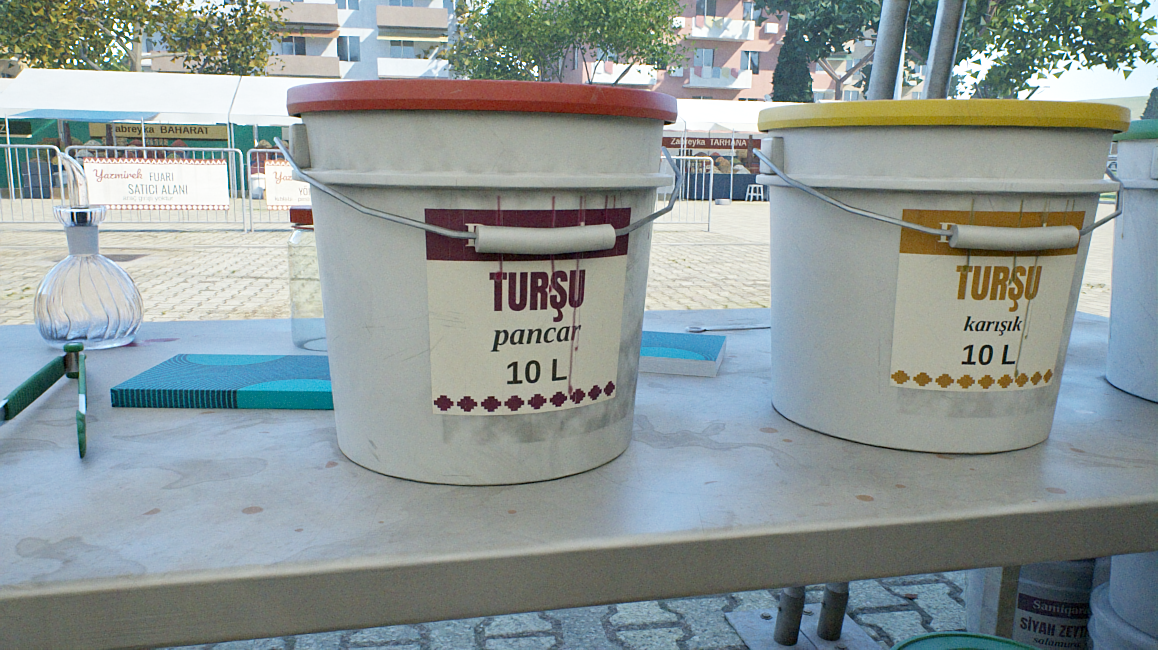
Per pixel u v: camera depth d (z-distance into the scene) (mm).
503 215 489
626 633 1873
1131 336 767
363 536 459
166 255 8816
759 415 692
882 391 606
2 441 601
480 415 518
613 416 568
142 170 11151
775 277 681
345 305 534
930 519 502
